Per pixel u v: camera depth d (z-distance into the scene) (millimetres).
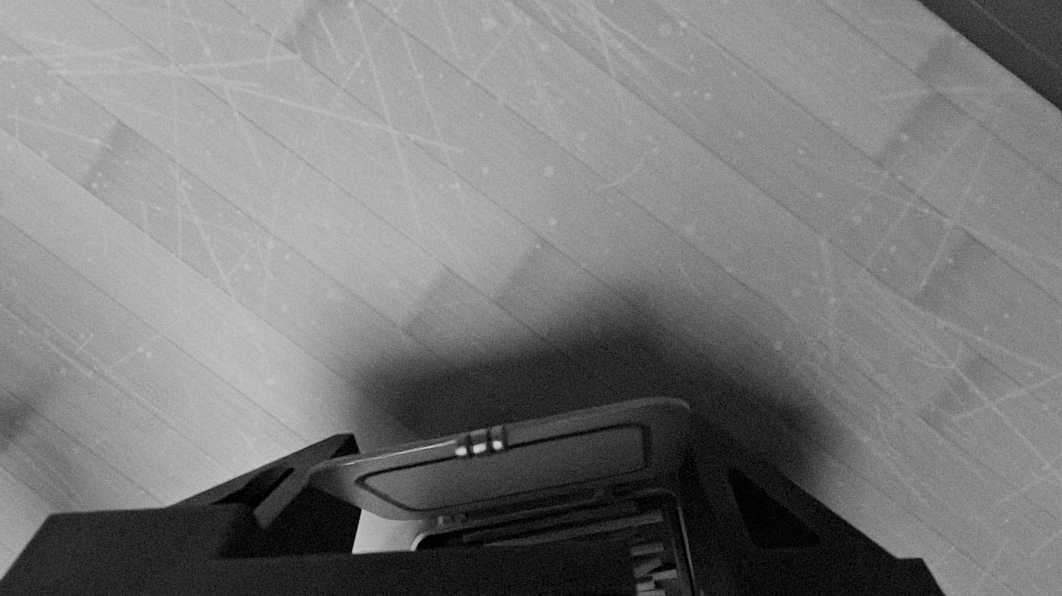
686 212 145
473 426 156
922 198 140
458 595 72
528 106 144
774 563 98
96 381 162
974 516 149
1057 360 143
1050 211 139
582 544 77
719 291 147
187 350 159
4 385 164
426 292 152
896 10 136
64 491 167
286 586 75
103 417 163
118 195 155
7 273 160
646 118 143
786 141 141
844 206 142
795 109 140
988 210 140
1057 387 143
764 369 148
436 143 147
